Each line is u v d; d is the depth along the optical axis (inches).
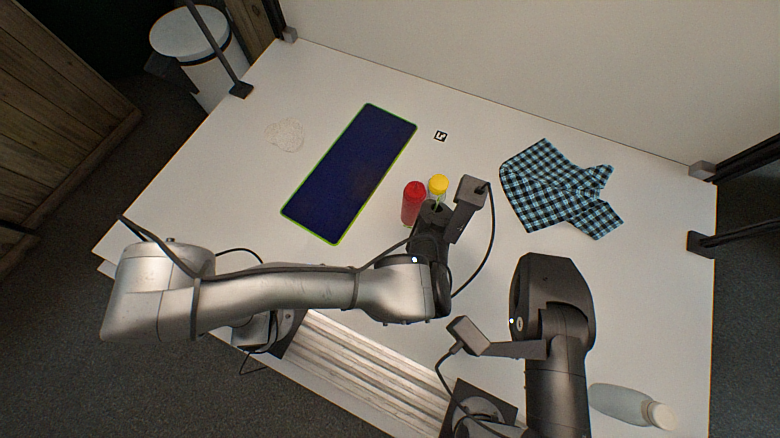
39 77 56.70
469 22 29.39
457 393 23.21
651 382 24.61
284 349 24.56
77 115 64.39
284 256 29.11
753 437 49.36
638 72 26.77
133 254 8.46
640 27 23.89
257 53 55.65
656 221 30.12
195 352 55.25
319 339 25.05
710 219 30.15
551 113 34.35
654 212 30.51
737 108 25.87
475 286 27.79
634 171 32.40
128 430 50.64
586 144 33.84
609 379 24.72
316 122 35.46
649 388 24.44
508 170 32.07
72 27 68.92
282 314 24.74
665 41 23.98
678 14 22.23
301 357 24.58
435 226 18.48
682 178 32.01
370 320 26.72
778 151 26.37
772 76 23.00
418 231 19.07
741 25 21.29
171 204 31.43
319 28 38.25
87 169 69.66
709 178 31.19
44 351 55.58
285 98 36.96
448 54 33.47
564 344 12.92
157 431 50.54
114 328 7.64
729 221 64.21
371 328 26.46
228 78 54.09
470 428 18.23
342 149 33.77
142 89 80.78
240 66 55.22
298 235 29.94
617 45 25.66
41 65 56.32
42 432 50.65
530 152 33.35
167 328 7.78
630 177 32.12
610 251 28.96
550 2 25.05
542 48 28.54
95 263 62.05
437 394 24.28
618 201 31.03
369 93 37.14
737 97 25.17
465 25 29.82
